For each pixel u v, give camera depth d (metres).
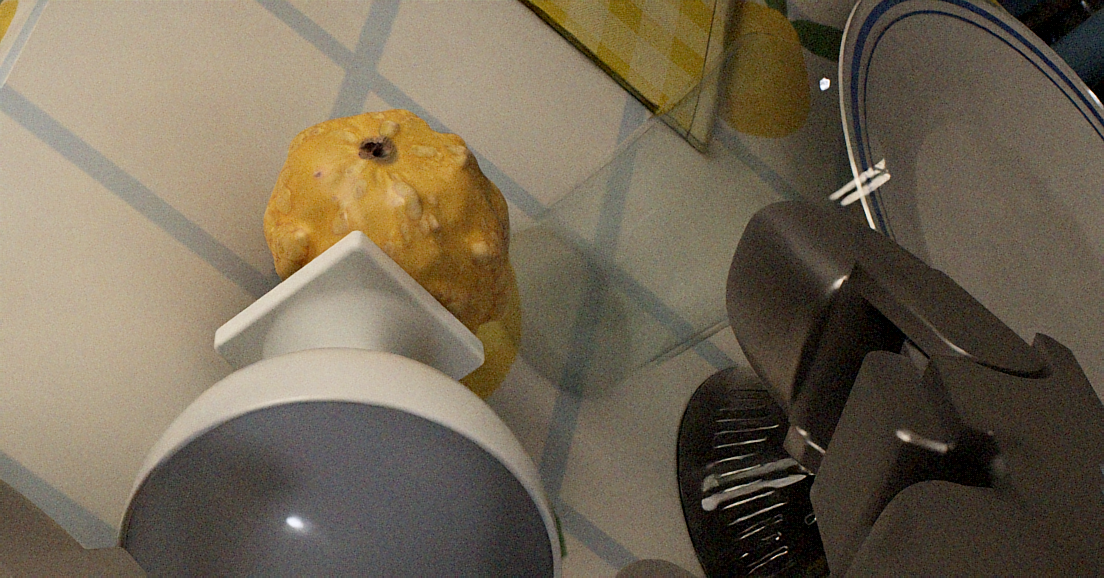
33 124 0.570
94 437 0.535
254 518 0.535
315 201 0.550
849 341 0.254
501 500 0.511
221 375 0.567
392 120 0.563
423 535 0.531
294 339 0.547
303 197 0.553
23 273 0.546
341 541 0.537
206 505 0.528
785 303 0.263
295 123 0.626
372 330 0.541
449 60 0.680
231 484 0.529
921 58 0.830
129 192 0.578
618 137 0.712
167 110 0.600
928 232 0.789
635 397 0.658
